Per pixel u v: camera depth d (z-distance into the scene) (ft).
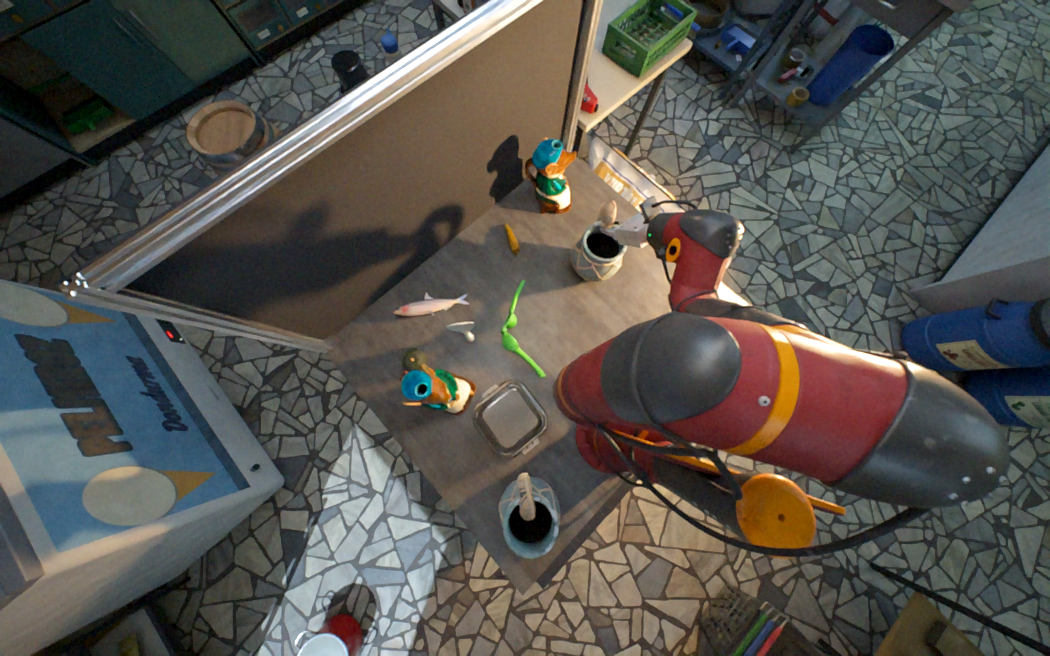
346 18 7.363
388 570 4.723
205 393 4.816
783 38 5.531
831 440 0.601
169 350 4.860
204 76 6.397
